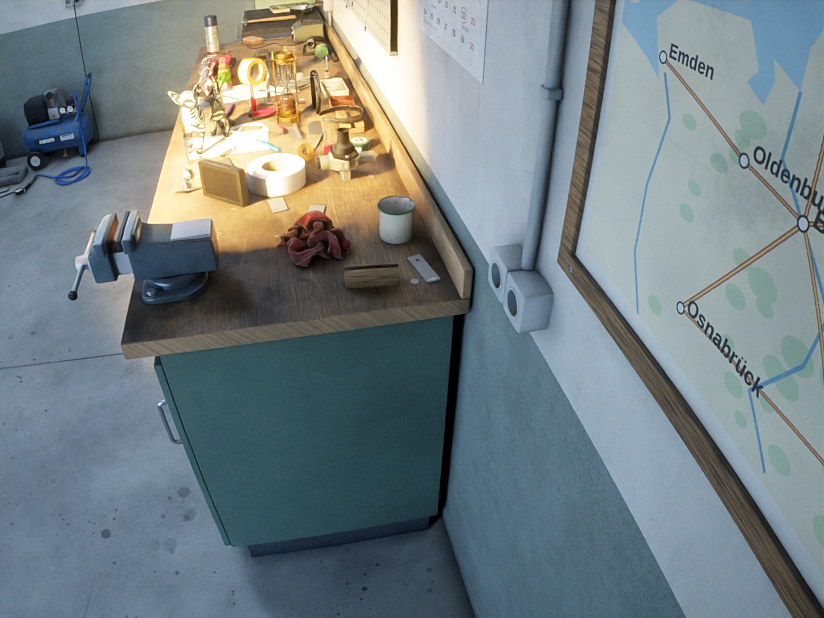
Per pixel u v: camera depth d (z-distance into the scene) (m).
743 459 0.455
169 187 1.596
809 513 0.374
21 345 2.378
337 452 1.432
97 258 1.106
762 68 0.375
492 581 1.320
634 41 0.530
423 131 1.419
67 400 2.136
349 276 1.209
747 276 0.434
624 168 0.593
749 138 0.406
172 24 3.876
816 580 0.362
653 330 0.582
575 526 0.838
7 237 3.129
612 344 0.685
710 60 0.430
